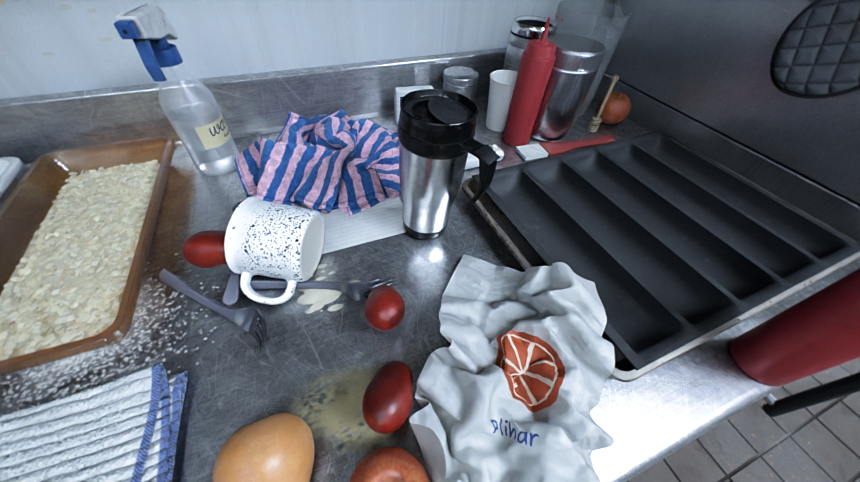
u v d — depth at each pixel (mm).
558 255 426
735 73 554
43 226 416
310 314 359
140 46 371
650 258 421
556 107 577
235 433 230
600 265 405
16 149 496
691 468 1024
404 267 409
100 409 270
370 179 469
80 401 274
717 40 566
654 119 699
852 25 403
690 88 622
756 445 1075
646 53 680
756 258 434
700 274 378
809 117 487
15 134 483
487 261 420
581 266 413
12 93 480
